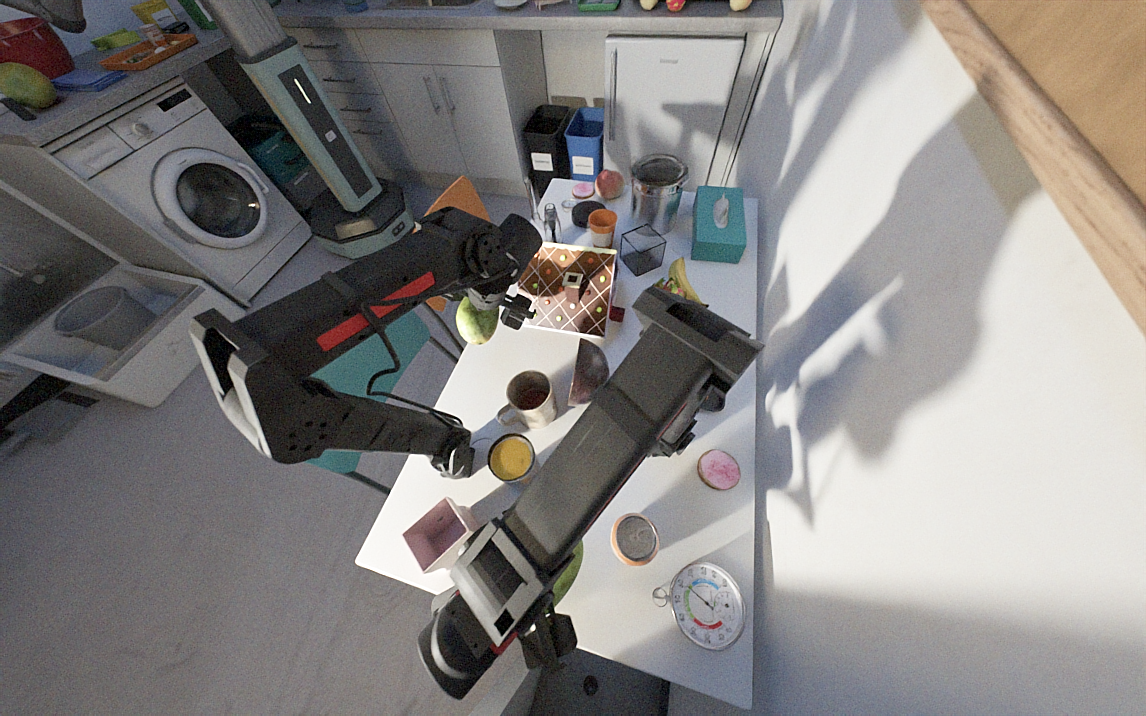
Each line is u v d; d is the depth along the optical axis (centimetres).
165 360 160.4
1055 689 18.4
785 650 43.5
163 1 160.7
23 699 108.3
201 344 25.9
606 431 23.8
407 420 42.9
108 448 152.1
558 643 37.1
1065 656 18.3
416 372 162.1
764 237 90.6
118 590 122.5
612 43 140.9
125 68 138.8
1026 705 19.4
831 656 35.3
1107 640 16.9
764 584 52.4
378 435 39.0
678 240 90.8
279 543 127.1
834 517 39.3
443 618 29.0
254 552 126.1
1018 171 26.2
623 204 100.2
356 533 127.1
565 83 212.4
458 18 147.9
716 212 86.3
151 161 146.7
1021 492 21.8
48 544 132.4
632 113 160.4
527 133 188.6
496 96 174.1
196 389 165.4
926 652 25.7
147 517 135.3
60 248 161.6
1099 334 19.6
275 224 197.7
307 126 151.9
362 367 79.1
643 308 24.2
